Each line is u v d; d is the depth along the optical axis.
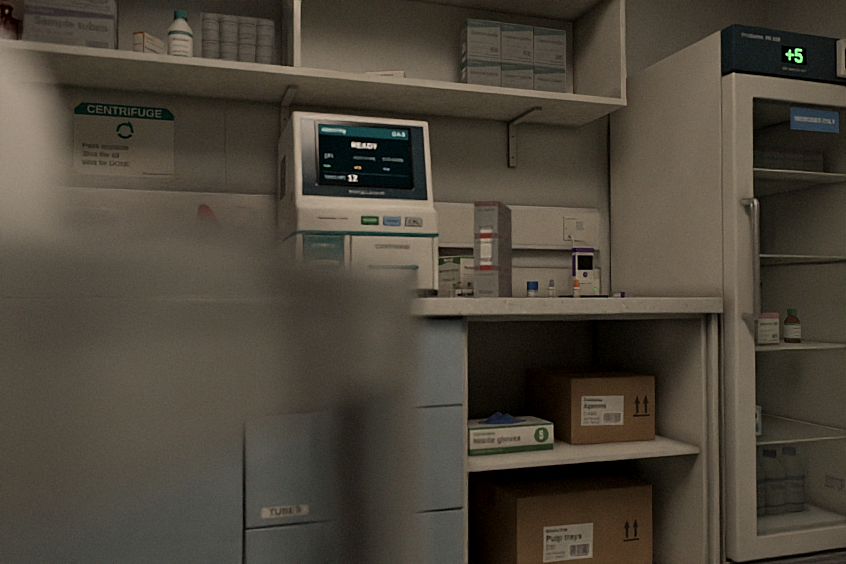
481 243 1.753
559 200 2.370
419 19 2.237
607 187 2.433
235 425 0.172
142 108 1.979
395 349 0.323
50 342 0.112
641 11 2.487
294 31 1.831
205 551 1.464
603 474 2.085
